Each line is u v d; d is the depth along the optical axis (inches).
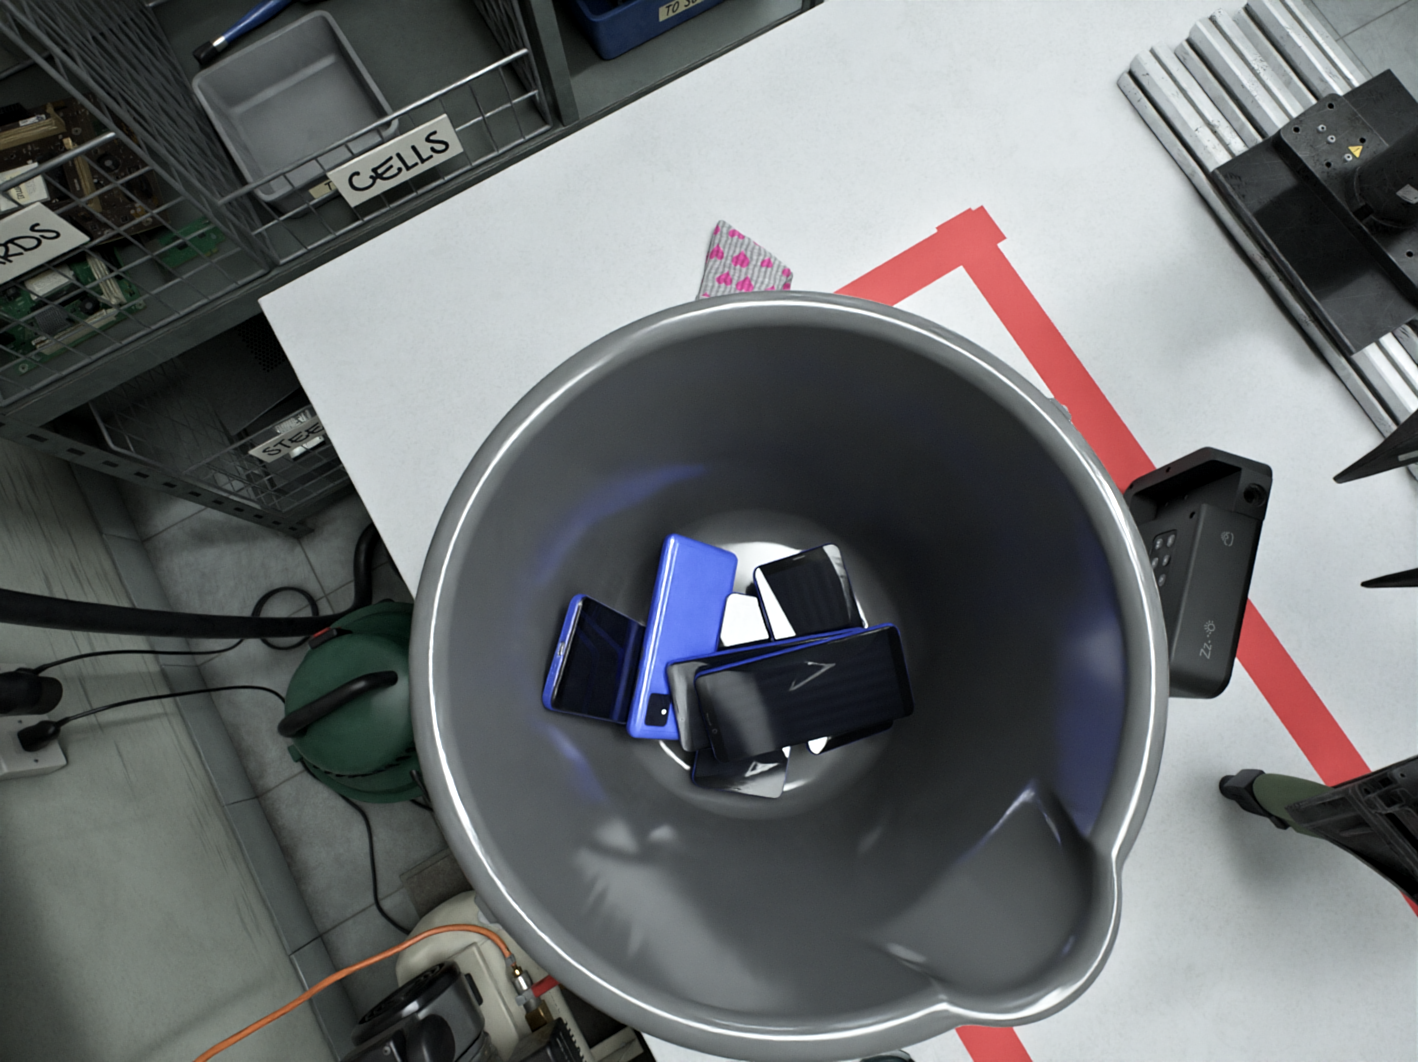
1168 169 23.14
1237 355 22.15
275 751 50.90
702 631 19.08
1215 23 22.76
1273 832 19.97
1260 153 21.63
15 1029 29.60
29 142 30.87
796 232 22.78
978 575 15.54
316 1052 43.73
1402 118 21.83
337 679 34.53
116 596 48.20
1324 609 20.93
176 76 31.10
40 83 32.43
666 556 18.18
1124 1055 19.08
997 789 13.80
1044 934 11.23
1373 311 20.84
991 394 12.07
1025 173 23.11
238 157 29.66
